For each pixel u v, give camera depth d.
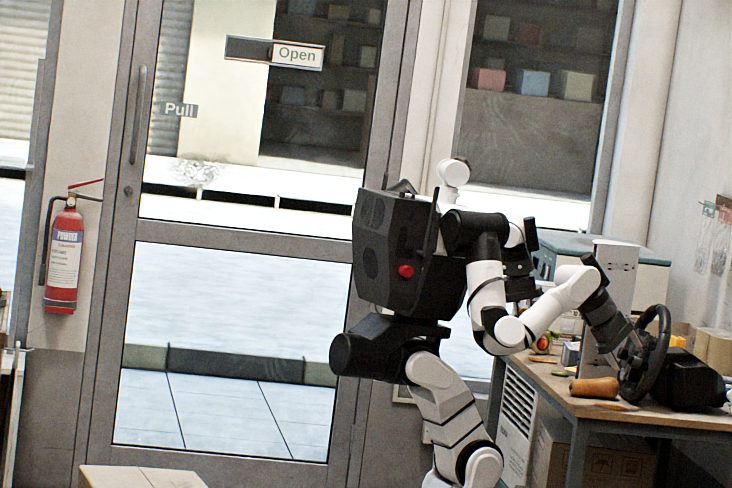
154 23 6.737
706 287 6.390
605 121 7.089
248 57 6.803
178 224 6.844
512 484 6.696
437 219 5.306
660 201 6.953
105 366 6.879
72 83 6.714
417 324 5.408
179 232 6.849
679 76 6.893
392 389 7.010
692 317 6.492
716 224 6.361
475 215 5.215
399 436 7.037
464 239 5.195
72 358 6.845
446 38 6.860
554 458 5.958
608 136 7.093
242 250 6.886
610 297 5.306
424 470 7.067
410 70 6.862
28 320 6.912
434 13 6.843
